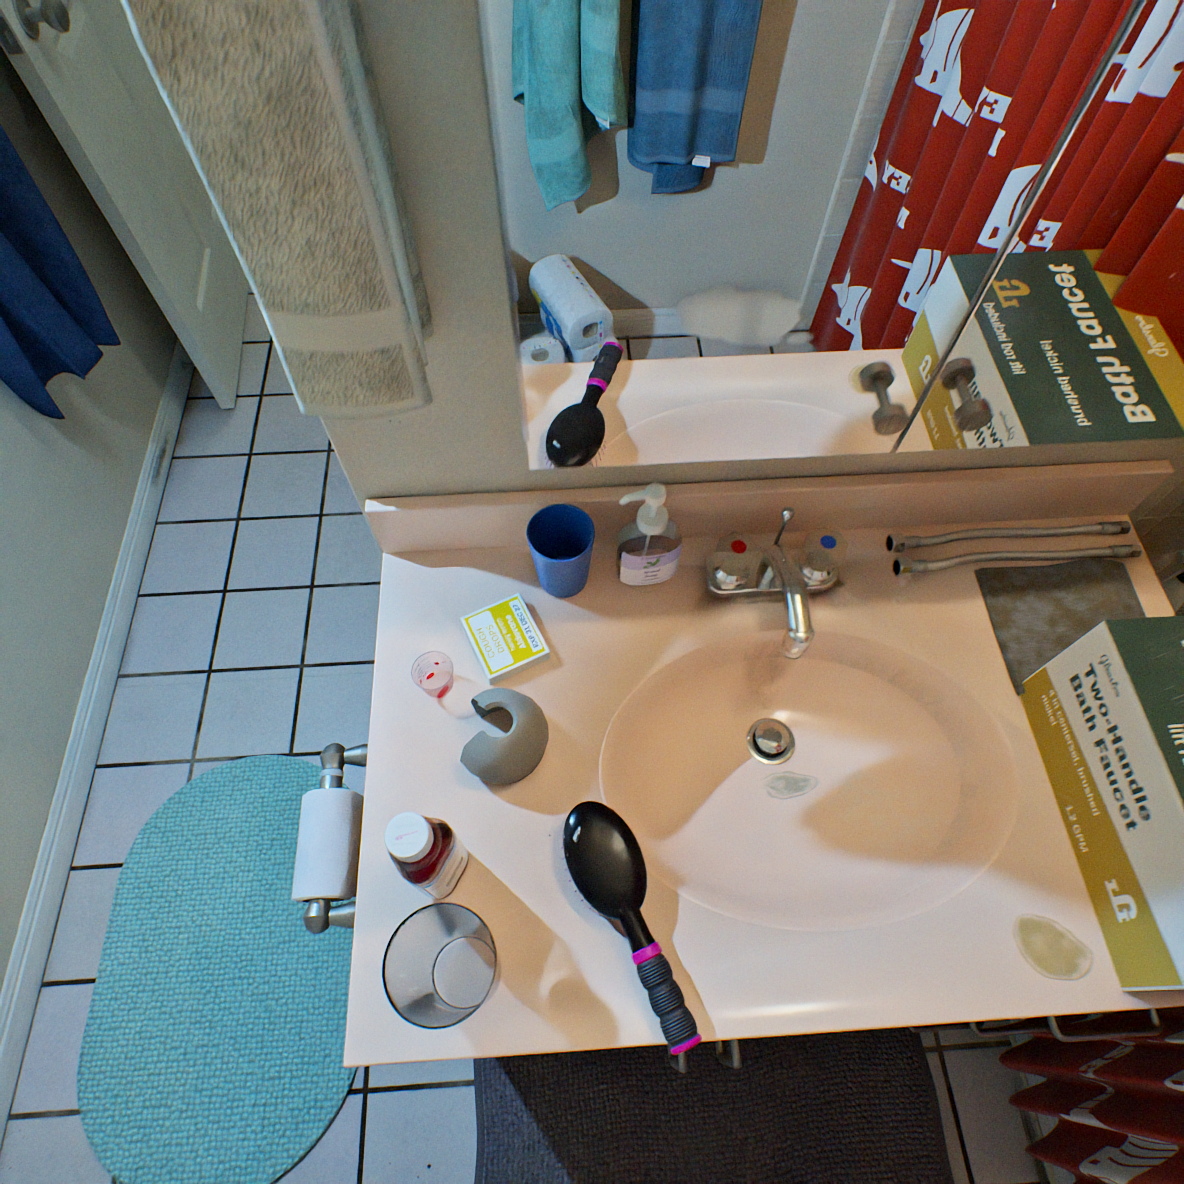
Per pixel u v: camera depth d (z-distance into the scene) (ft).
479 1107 4.371
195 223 6.484
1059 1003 2.349
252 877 4.961
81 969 4.734
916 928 2.448
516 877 2.517
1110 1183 3.461
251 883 4.943
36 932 4.686
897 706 3.090
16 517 4.764
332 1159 4.285
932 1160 4.263
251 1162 4.247
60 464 5.212
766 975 2.382
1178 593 3.947
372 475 2.775
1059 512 3.159
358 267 1.618
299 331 1.757
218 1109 4.365
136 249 5.416
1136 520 3.401
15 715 4.665
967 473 2.944
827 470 2.921
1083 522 3.193
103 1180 4.236
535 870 2.527
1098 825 2.428
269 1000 4.627
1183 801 2.093
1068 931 2.446
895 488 2.934
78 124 4.764
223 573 6.079
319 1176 4.249
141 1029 4.552
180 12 1.229
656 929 2.444
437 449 2.671
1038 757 2.716
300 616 5.900
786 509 2.760
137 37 1.264
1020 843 2.575
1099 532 3.138
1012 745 2.736
